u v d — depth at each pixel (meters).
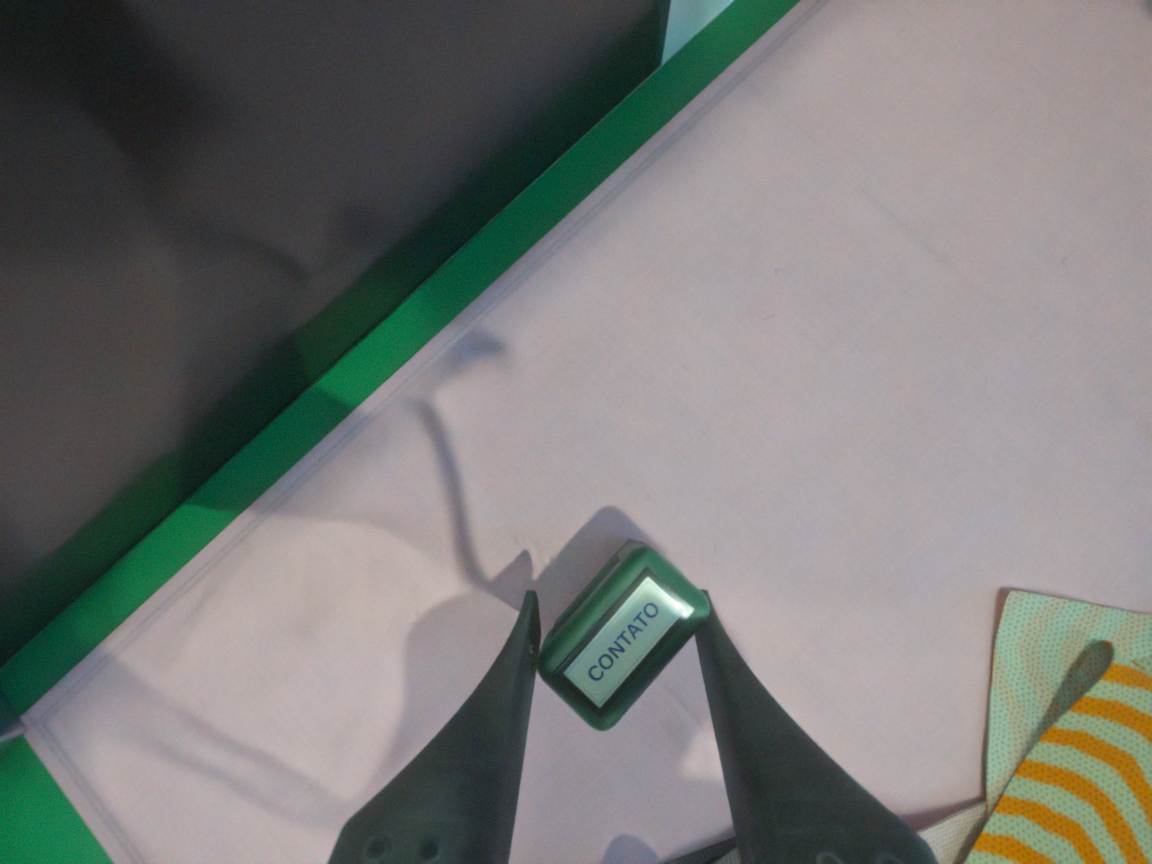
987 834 0.189
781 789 0.105
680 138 0.235
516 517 0.219
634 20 0.203
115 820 0.213
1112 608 0.200
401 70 0.147
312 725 0.214
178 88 0.112
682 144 0.234
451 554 0.219
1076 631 0.200
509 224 0.235
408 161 0.174
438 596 0.217
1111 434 0.210
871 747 0.202
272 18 0.115
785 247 0.226
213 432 0.208
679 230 0.230
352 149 0.155
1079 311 0.217
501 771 0.115
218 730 0.215
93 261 0.126
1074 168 0.224
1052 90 0.228
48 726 0.219
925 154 0.228
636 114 0.238
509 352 0.227
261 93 0.125
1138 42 0.229
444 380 0.228
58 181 0.109
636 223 0.231
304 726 0.214
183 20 0.104
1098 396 0.212
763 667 0.207
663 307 0.226
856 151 0.230
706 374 0.222
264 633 0.219
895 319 0.220
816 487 0.214
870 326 0.221
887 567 0.209
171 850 0.211
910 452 0.214
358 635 0.217
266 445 0.229
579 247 0.231
